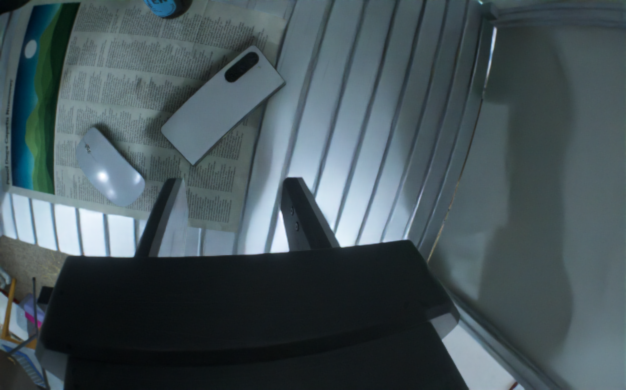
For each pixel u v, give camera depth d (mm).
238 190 341
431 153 444
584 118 248
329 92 339
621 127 190
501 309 348
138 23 221
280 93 318
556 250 281
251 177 341
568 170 276
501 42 389
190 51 260
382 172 411
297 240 96
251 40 281
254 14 270
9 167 190
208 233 345
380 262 61
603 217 216
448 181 472
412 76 372
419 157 427
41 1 138
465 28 374
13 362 266
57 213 247
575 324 221
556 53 281
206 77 279
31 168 212
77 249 274
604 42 191
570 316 233
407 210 456
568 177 276
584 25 217
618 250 186
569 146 275
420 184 447
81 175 251
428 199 467
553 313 260
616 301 172
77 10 176
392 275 58
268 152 338
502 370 1166
